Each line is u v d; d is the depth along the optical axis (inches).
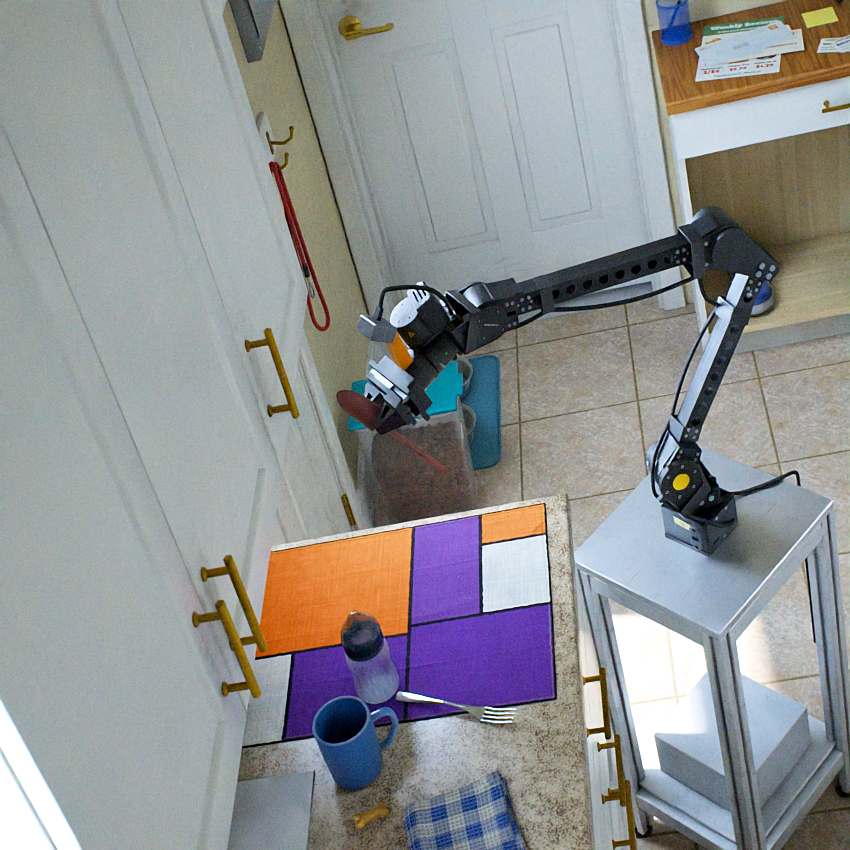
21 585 45.87
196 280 67.59
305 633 94.06
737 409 156.18
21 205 49.58
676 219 165.65
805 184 162.30
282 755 87.15
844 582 135.22
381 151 167.37
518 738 83.81
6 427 46.57
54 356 51.09
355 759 82.32
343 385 154.42
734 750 102.71
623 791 91.67
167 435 61.14
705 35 149.54
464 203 170.93
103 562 52.48
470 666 88.57
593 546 105.00
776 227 165.40
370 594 95.21
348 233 167.11
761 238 166.24
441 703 86.51
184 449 62.96
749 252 91.28
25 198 49.99
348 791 83.99
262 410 74.67
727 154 160.54
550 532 95.45
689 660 132.96
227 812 60.18
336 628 93.72
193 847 56.73
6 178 48.73
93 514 52.27
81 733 48.46
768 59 142.86
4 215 48.50
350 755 82.05
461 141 166.52
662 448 99.10
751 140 144.27
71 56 57.16
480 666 88.38
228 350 70.49
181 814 56.04
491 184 169.32
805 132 143.64
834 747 116.07
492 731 84.64
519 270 175.62
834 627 108.12
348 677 90.38
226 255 73.82
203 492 64.54
